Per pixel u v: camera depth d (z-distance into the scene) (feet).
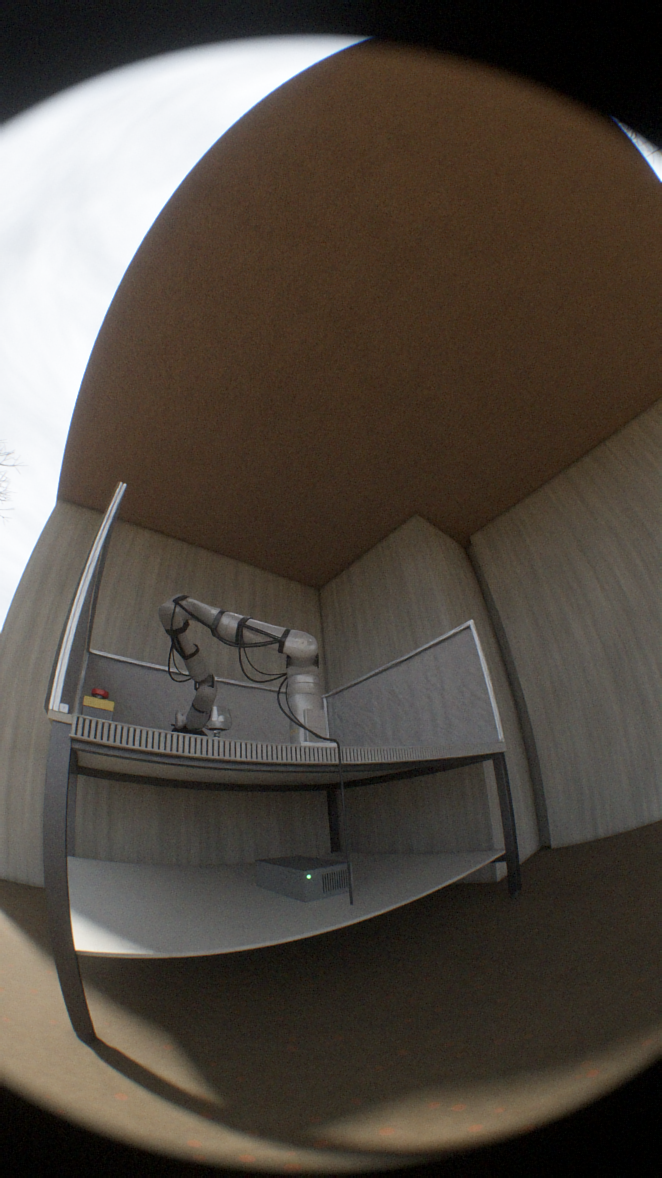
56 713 1.764
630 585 5.304
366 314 4.378
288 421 6.172
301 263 3.581
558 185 1.451
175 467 6.817
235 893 3.208
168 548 8.395
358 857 5.442
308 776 4.913
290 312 4.321
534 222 2.348
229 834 5.987
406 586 8.123
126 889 2.760
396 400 5.834
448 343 4.751
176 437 6.193
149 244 2.899
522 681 6.953
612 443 5.917
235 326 4.446
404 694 6.536
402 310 4.284
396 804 6.467
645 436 5.122
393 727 6.508
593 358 4.395
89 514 7.336
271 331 4.593
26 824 3.813
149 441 6.166
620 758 4.575
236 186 2.292
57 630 5.815
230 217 2.768
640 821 3.693
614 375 4.575
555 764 5.684
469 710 5.246
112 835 4.689
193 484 7.272
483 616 8.170
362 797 7.249
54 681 1.846
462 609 7.509
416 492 7.879
